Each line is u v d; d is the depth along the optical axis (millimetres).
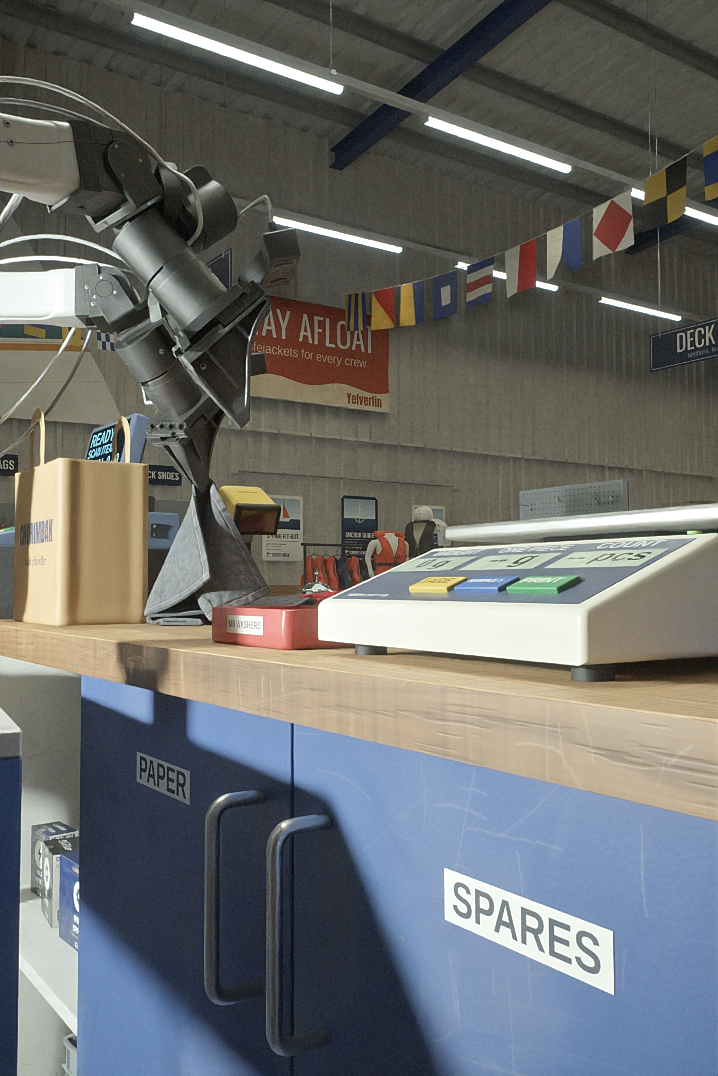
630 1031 392
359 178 11001
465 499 11703
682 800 348
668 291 14142
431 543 8989
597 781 381
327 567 9118
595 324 13197
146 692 823
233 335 905
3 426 8648
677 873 375
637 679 483
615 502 4195
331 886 577
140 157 856
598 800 409
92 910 918
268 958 556
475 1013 469
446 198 11785
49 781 1545
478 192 12094
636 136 10989
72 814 1563
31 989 1514
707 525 538
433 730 467
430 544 8990
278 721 635
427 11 8745
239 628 756
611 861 402
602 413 13237
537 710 410
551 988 428
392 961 525
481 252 12078
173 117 9740
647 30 8542
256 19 8728
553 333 12738
